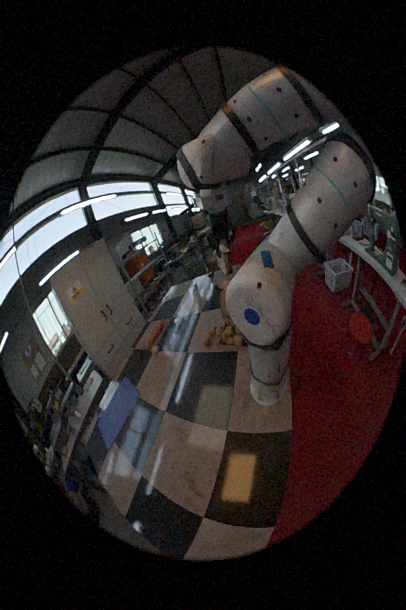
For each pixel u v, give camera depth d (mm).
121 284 1381
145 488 187
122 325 1318
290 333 212
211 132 118
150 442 370
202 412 428
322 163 55
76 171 1351
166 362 734
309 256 145
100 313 1059
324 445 267
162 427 422
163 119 2174
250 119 71
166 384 606
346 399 344
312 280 1540
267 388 304
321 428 391
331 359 696
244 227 7179
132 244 1567
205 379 544
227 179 247
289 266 180
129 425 455
